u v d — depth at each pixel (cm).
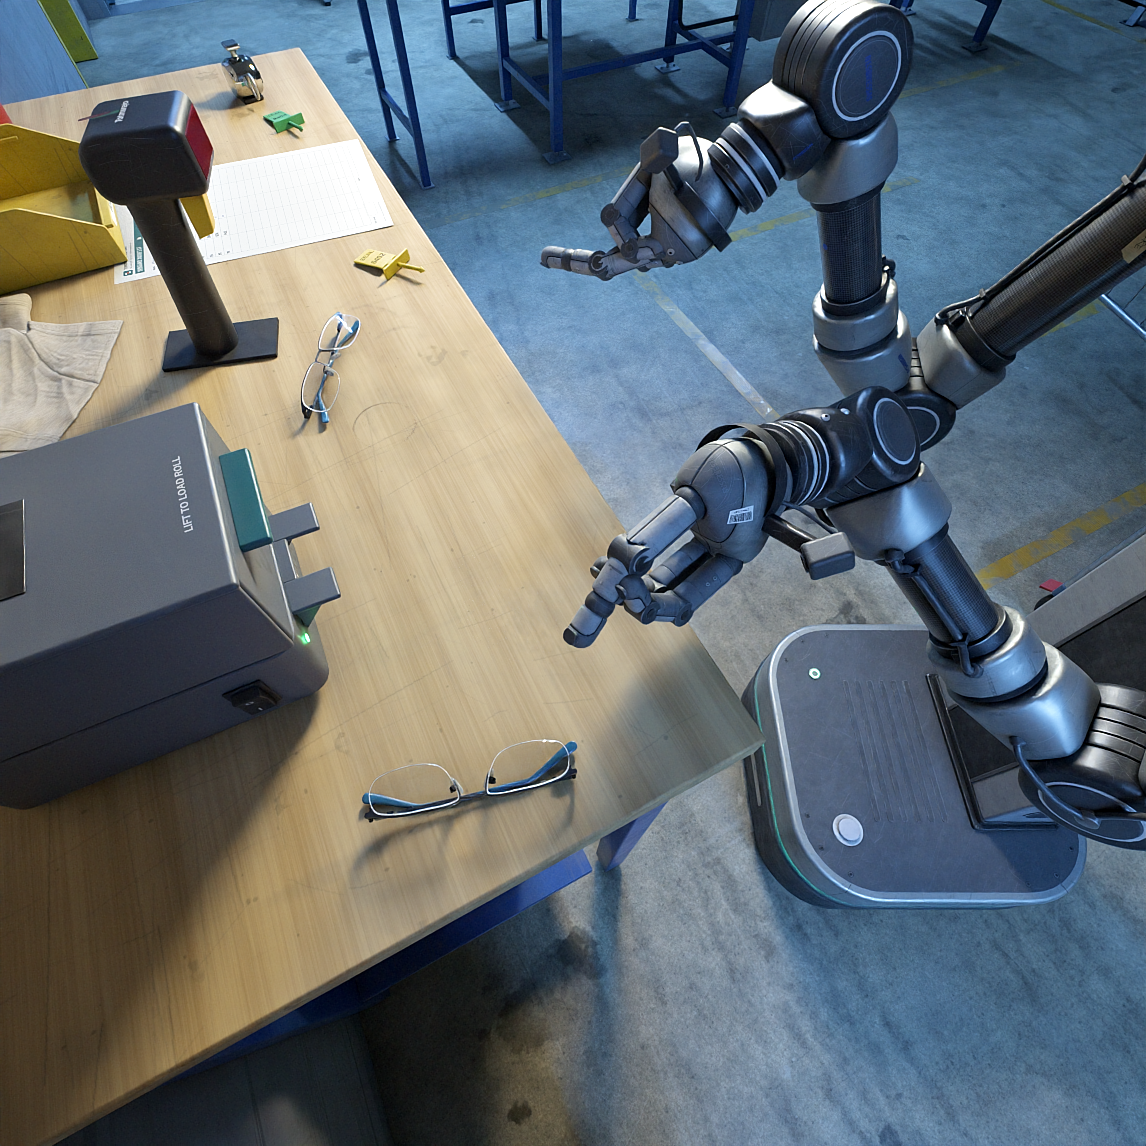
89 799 37.5
